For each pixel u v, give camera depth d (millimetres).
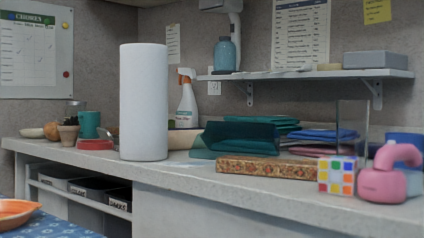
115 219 1179
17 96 1606
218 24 1642
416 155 679
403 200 624
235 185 749
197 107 1726
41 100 1681
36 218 1011
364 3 1233
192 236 861
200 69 1713
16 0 1596
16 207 1029
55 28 1708
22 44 1615
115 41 1921
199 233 847
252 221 752
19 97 1612
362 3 1238
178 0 1786
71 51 1760
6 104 1586
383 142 1131
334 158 698
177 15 1810
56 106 1726
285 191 703
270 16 1469
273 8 1459
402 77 1109
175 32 1818
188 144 1220
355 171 688
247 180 791
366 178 633
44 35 1676
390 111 1183
